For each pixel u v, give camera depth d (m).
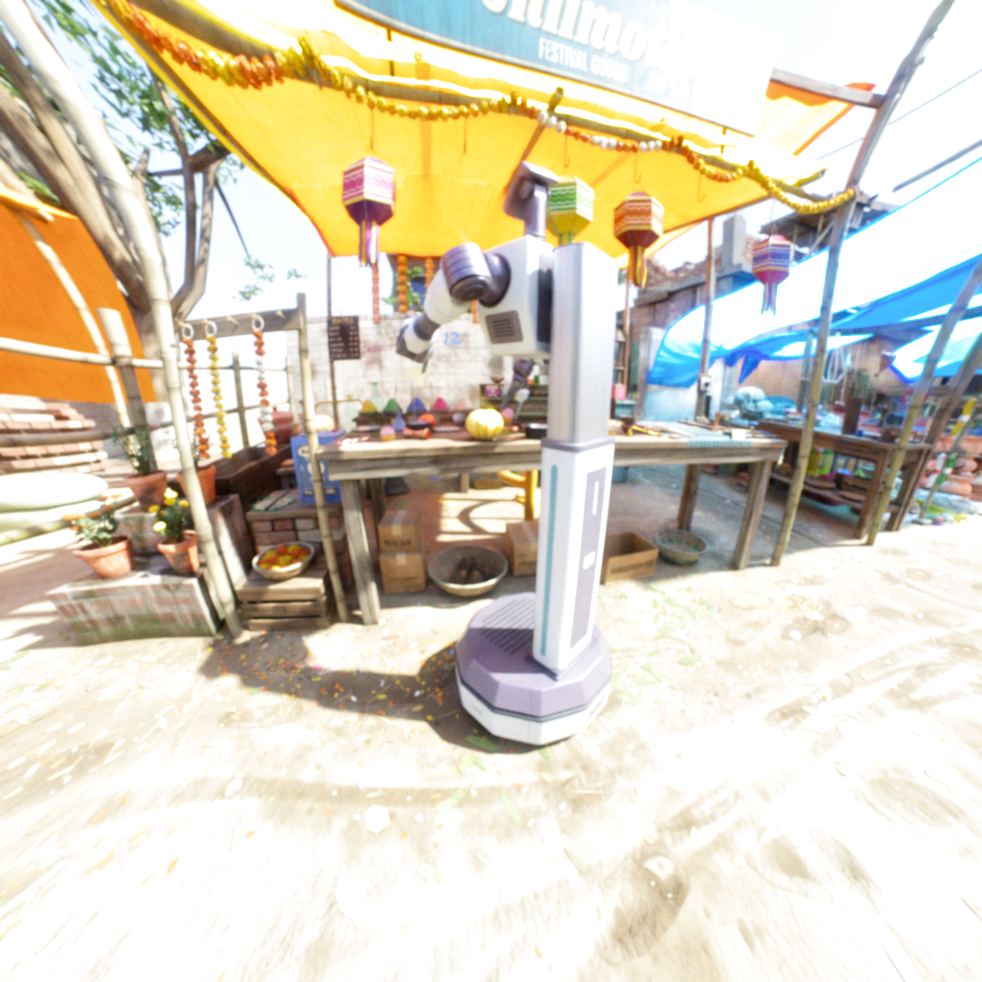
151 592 1.119
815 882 0.595
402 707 1.052
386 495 3.162
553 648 0.898
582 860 0.631
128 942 0.545
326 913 0.541
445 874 0.601
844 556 1.978
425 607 1.595
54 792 0.729
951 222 1.907
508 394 1.457
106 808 0.690
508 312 0.734
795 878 0.597
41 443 1.181
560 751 0.916
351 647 1.304
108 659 1.063
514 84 0.912
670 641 1.364
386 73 0.864
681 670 1.206
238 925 0.537
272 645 1.259
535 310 0.715
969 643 1.213
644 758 0.876
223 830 0.644
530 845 0.663
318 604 1.350
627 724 0.997
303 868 0.593
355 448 1.199
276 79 0.775
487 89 0.939
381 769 0.832
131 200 0.782
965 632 1.271
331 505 1.596
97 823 0.673
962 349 3.732
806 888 0.587
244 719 0.911
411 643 1.354
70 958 0.547
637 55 0.947
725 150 1.159
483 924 0.534
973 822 0.711
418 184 1.633
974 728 0.900
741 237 4.619
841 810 0.697
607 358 0.763
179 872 0.595
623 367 3.469
